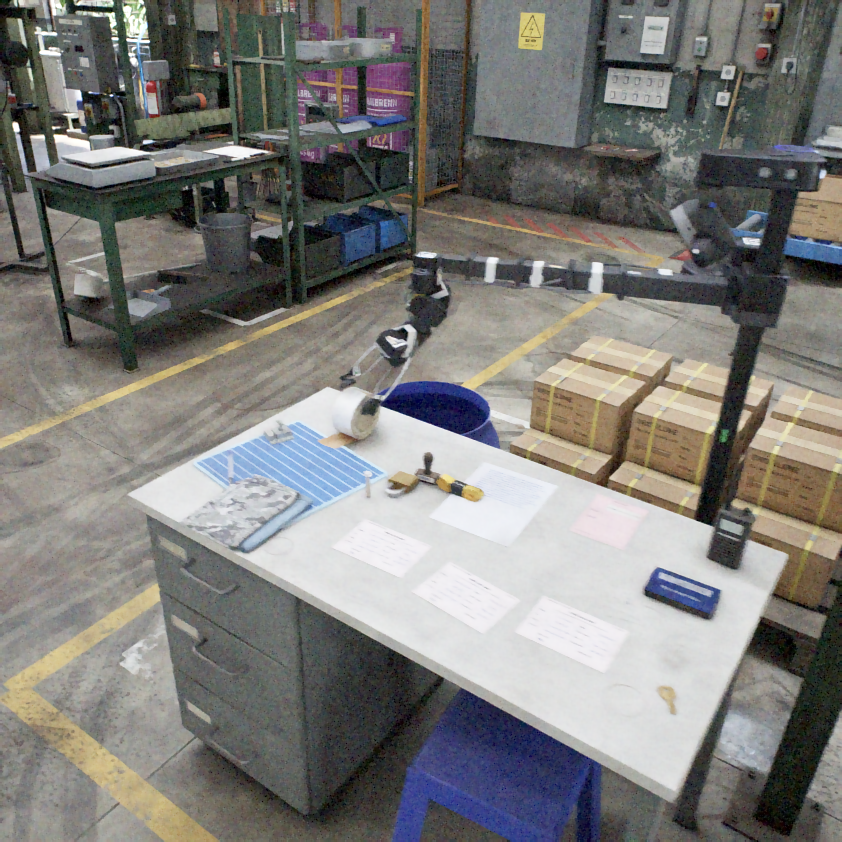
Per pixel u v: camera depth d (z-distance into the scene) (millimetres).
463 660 1193
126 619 2305
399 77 6542
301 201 4289
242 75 5602
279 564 1378
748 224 3983
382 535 1456
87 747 1921
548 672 1176
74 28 5982
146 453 3107
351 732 1742
